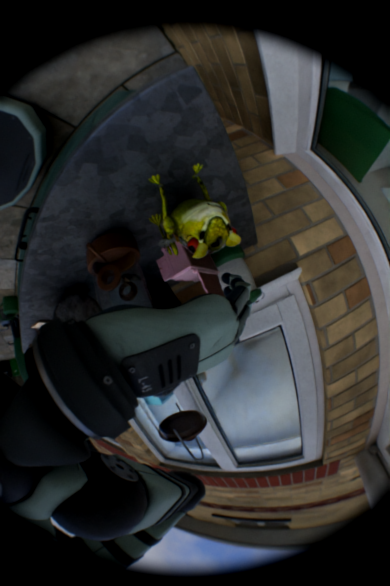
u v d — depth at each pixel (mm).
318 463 257
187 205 121
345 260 303
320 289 353
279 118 173
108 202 125
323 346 347
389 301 192
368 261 250
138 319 69
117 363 59
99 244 161
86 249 177
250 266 451
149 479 51
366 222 204
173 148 89
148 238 227
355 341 284
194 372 87
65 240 137
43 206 79
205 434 564
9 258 669
